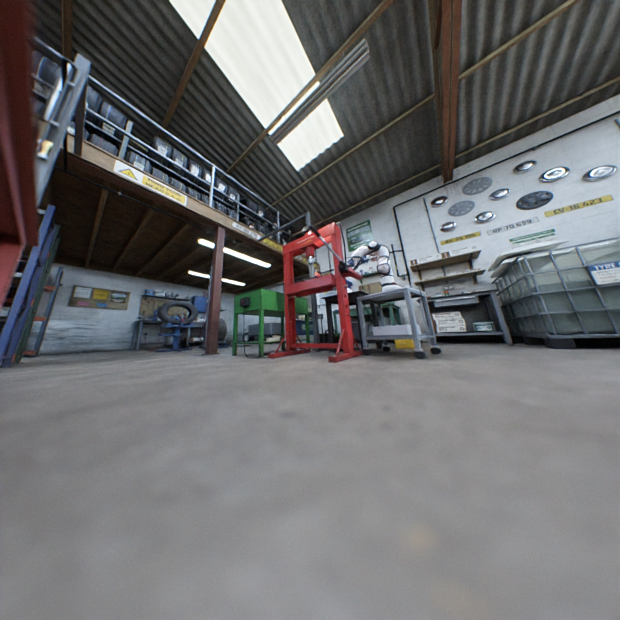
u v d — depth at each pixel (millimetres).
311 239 1797
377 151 3094
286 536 168
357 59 1987
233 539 167
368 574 139
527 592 127
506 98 2387
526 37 1952
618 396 463
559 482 215
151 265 4328
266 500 205
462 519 177
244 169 3576
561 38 1937
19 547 167
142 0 1976
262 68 2341
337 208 4245
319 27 2035
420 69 2236
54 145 904
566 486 209
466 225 2961
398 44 2074
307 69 2326
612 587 127
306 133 2958
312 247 1843
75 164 1637
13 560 157
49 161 881
